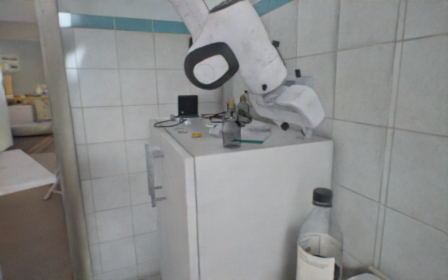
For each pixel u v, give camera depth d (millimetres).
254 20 472
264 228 590
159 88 1179
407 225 477
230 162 529
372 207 543
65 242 1619
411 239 472
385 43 488
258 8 900
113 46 1081
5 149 3997
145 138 1192
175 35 1167
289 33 752
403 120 468
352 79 562
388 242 515
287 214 609
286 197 599
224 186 533
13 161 609
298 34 715
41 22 976
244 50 485
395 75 474
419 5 427
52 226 1807
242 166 541
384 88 496
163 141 741
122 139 1155
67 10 1011
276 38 815
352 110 569
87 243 1167
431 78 420
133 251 1259
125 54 1103
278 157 572
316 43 654
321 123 661
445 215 418
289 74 768
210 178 518
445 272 425
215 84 519
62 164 1082
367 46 524
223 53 481
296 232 629
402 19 454
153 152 1042
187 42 1192
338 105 605
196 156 500
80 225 1140
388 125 495
